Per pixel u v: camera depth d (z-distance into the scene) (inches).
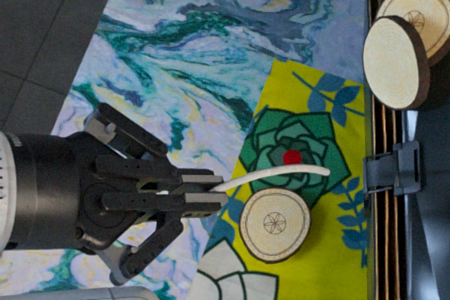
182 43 40.28
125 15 40.68
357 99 39.47
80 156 23.59
